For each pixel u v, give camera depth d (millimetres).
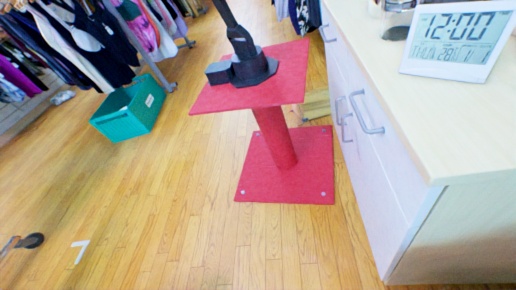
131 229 1295
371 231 739
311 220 1027
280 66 839
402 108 322
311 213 1050
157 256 1129
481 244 436
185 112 2012
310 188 1126
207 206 1250
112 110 2084
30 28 1510
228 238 1085
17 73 2673
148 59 2086
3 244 1531
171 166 1570
